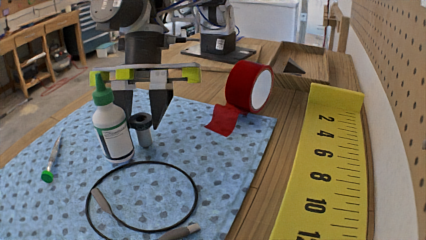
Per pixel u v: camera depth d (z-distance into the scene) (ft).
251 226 0.822
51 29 8.184
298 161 1.073
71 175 0.991
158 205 0.889
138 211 0.856
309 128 1.290
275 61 2.189
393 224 0.594
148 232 0.767
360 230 0.714
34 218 0.738
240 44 2.593
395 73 0.777
